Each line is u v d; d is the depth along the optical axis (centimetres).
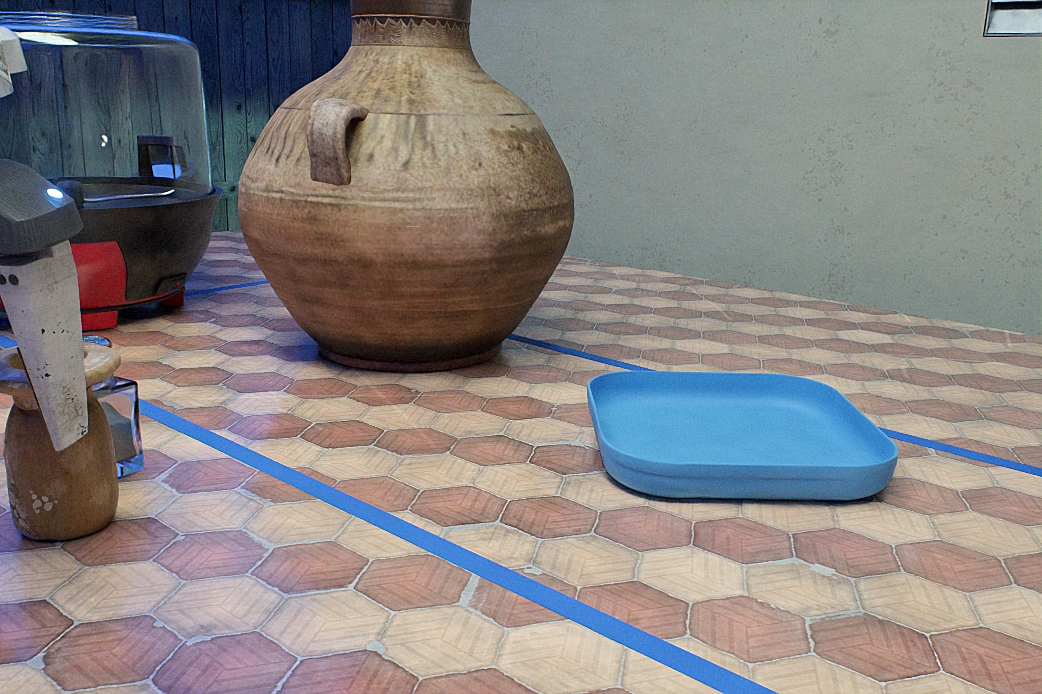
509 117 72.9
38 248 38.8
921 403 72.7
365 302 71.1
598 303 103.1
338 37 565.1
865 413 70.1
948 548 49.6
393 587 44.4
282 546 48.0
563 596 43.9
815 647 40.5
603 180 140.9
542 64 144.8
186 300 99.4
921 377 79.3
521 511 52.6
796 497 54.1
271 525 50.2
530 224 71.9
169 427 63.7
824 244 119.9
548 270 77.1
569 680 37.8
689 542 49.5
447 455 60.2
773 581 45.8
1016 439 65.6
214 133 519.4
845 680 38.3
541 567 46.6
